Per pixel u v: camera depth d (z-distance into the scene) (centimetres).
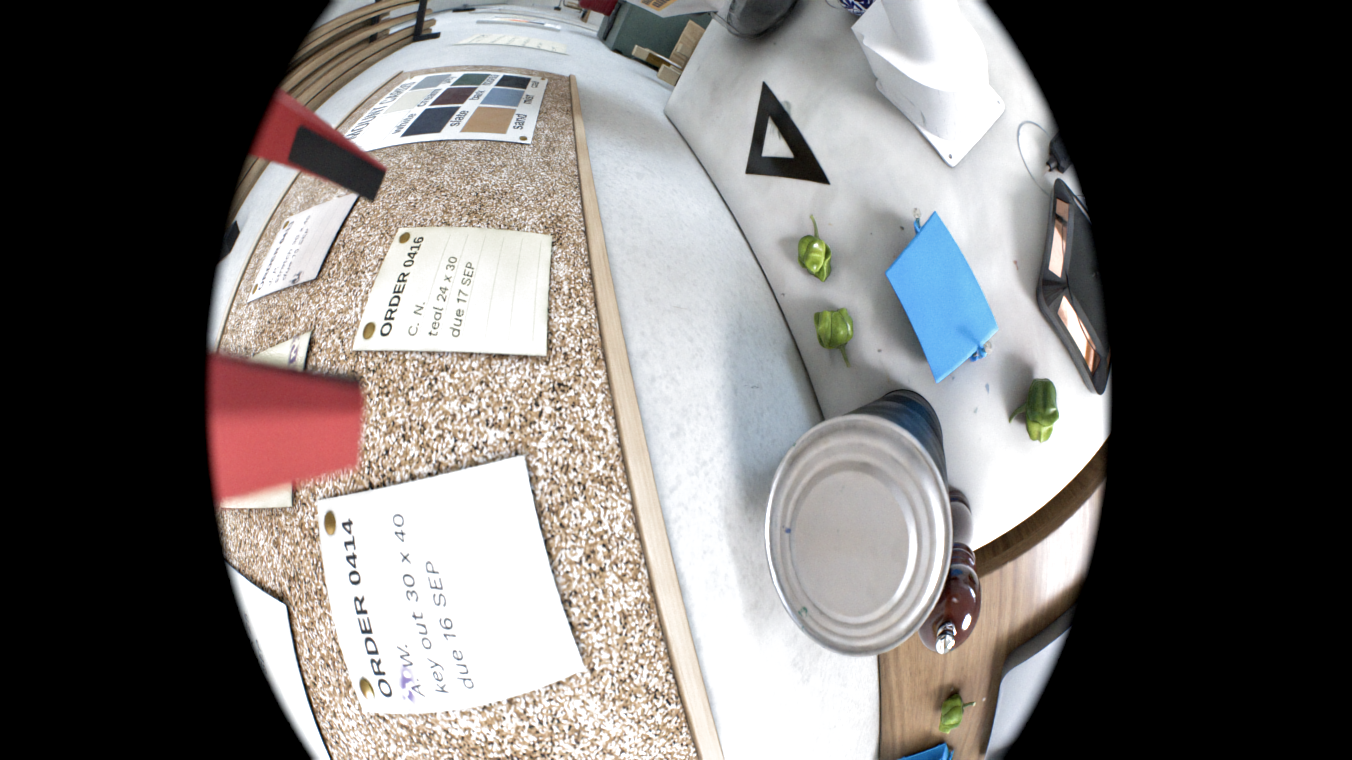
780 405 24.9
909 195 15.5
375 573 5.5
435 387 10.2
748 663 13.3
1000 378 9.2
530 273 14.9
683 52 72.7
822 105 21.4
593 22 198.5
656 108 52.6
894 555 7.0
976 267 10.4
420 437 9.0
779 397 25.3
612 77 53.6
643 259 23.0
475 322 12.1
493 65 27.7
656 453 16.4
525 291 14.3
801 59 21.3
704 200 36.2
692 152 45.9
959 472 13.2
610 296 17.2
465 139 16.9
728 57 32.5
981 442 11.1
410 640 5.4
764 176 31.9
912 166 14.1
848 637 8.1
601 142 29.8
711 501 16.9
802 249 25.0
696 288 25.2
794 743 11.3
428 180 13.4
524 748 5.8
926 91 6.9
